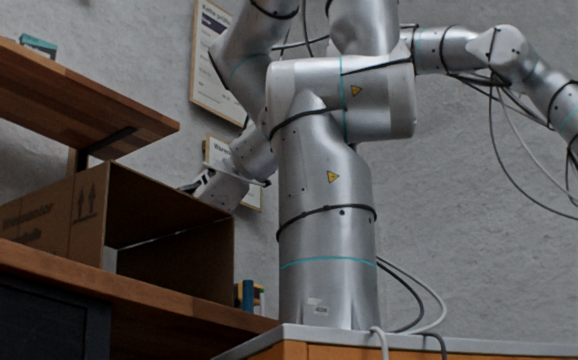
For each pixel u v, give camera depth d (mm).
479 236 2523
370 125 1040
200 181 1510
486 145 2551
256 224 2304
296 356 718
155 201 1233
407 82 1021
